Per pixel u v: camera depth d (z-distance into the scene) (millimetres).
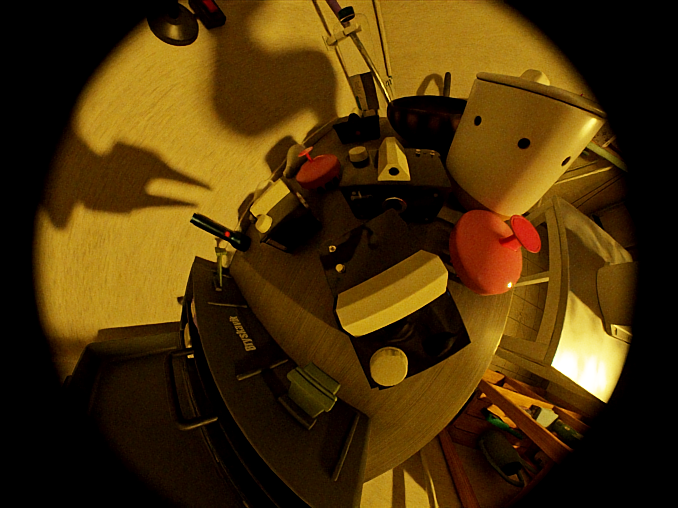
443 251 112
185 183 124
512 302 409
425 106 130
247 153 204
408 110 97
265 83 116
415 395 72
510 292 60
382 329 65
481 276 60
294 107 211
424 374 79
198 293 115
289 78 138
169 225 123
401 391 80
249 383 65
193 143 99
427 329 55
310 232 176
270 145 237
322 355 125
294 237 166
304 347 136
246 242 244
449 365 71
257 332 143
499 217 63
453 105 90
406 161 90
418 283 51
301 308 155
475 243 65
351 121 188
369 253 83
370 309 56
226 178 195
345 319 59
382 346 61
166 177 86
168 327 135
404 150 101
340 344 123
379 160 101
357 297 62
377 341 63
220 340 86
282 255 197
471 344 68
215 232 181
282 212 136
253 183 258
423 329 56
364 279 79
